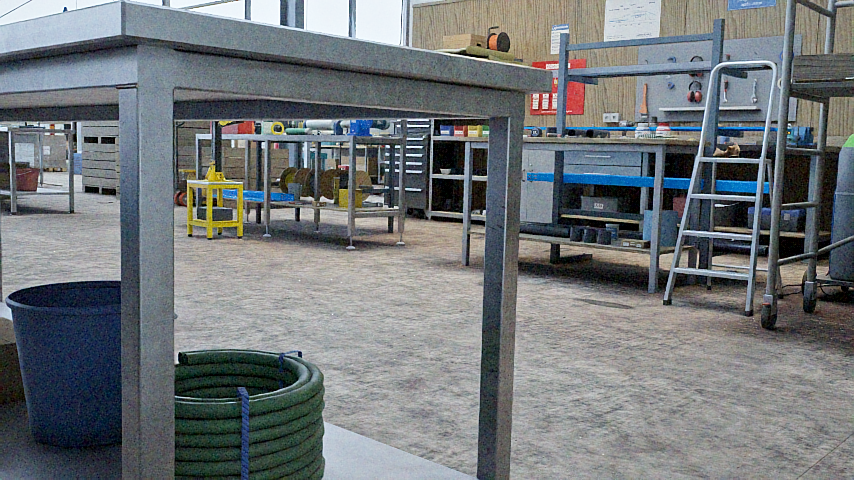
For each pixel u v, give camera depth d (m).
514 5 8.853
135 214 0.806
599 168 7.418
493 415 1.282
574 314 3.978
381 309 3.967
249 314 3.762
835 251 4.523
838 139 6.704
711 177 5.009
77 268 4.993
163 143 0.815
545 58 8.621
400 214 6.715
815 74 3.566
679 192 7.239
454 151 9.473
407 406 2.469
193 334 3.333
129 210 0.813
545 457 2.085
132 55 0.792
